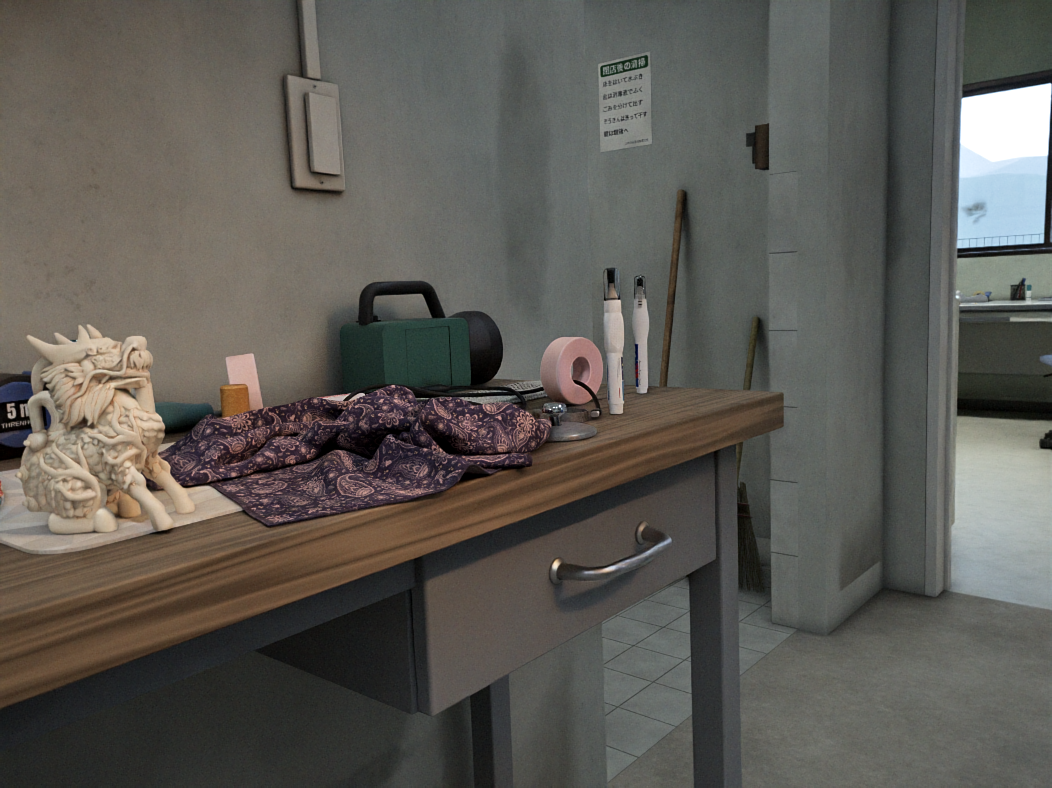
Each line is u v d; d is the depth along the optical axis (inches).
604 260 123.55
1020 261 220.91
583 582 28.92
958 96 95.64
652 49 114.84
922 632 90.91
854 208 91.00
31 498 18.34
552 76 51.98
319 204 39.62
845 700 77.09
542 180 51.74
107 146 32.38
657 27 114.01
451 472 21.42
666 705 77.24
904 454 100.64
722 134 110.02
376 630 24.74
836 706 76.08
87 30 31.70
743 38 106.87
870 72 92.29
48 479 18.01
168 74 34.02
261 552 17.40
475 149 47.24
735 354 112.45
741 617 96.43
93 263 32.17
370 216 41.90
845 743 70.15
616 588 30.47
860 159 91.54
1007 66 217.93
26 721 16.10
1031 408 223.07
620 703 77.91
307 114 38.27
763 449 111.59
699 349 115.66
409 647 23.96
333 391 40.71
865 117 91.95
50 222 31.01
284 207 38.22
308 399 26.93
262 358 37.73
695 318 115.48
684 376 117.59
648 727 73.60
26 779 31.39
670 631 93.31
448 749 47.91
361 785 43.26
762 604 100.01
